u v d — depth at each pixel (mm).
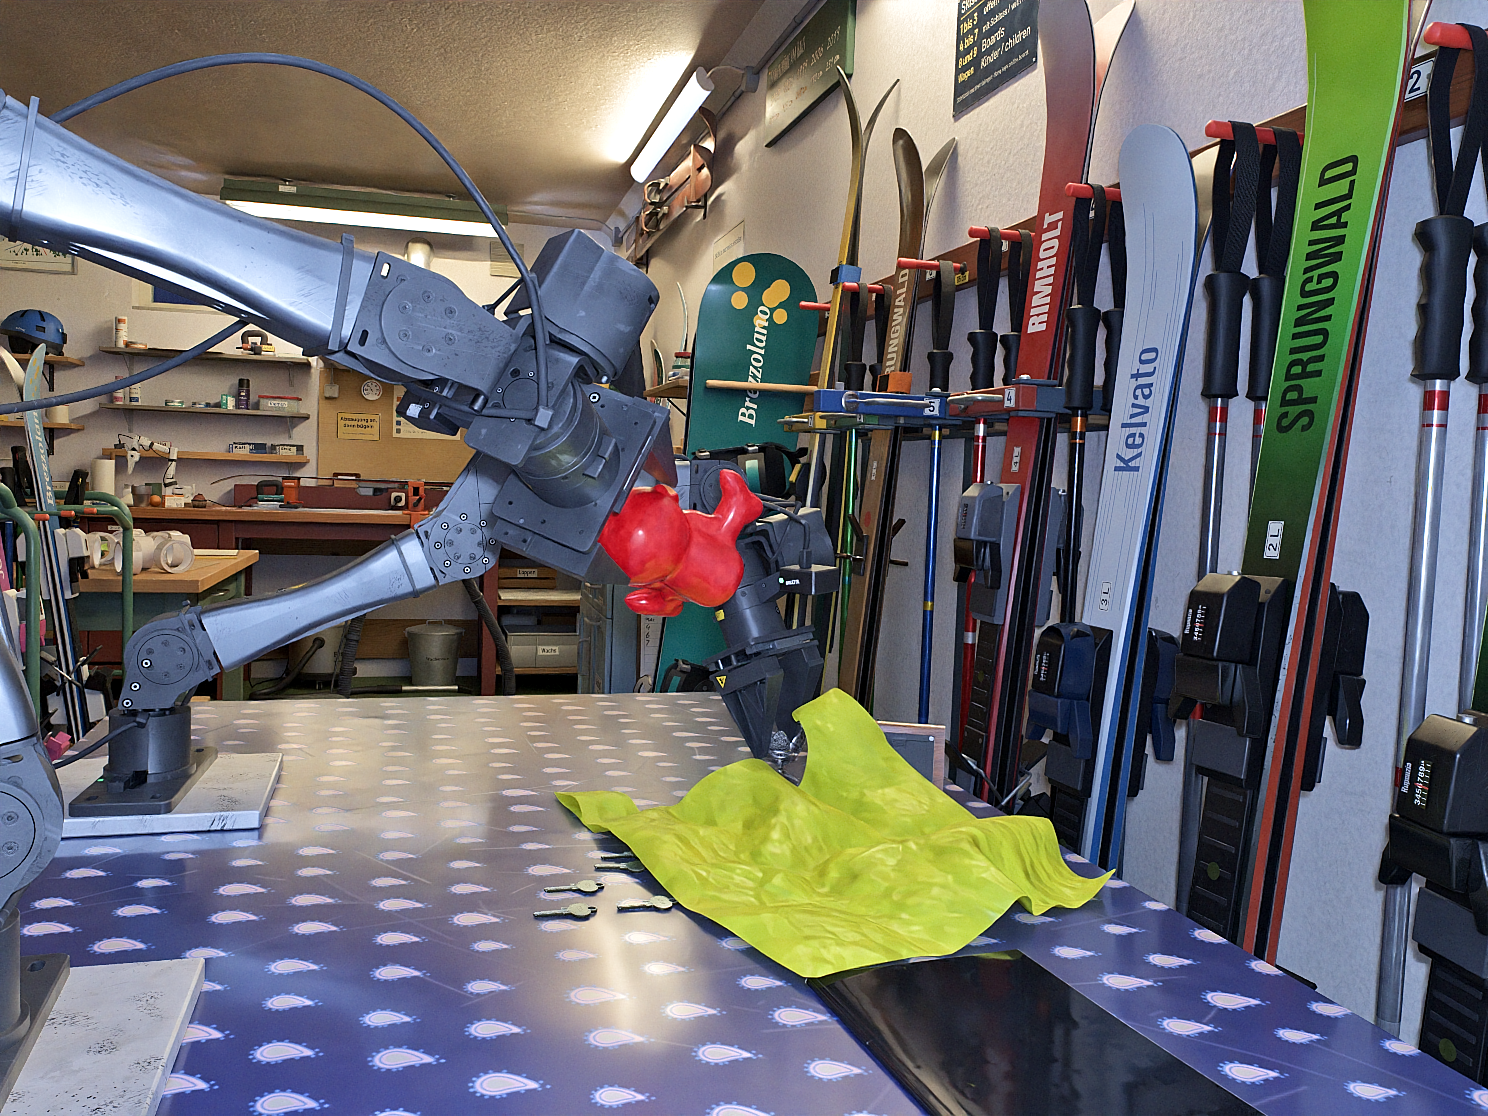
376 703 1443
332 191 5200
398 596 1031
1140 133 1284
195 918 751
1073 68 1542
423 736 1278
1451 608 1050
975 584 1592
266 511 5126
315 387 5728
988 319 1689
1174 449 1447
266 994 648
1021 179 1841
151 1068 537
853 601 2114
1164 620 1460
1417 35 1017
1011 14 1880
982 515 1535
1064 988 681
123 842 893
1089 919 808
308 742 1231
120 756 970
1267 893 1028
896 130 2057
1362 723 1028
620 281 664
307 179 5169
